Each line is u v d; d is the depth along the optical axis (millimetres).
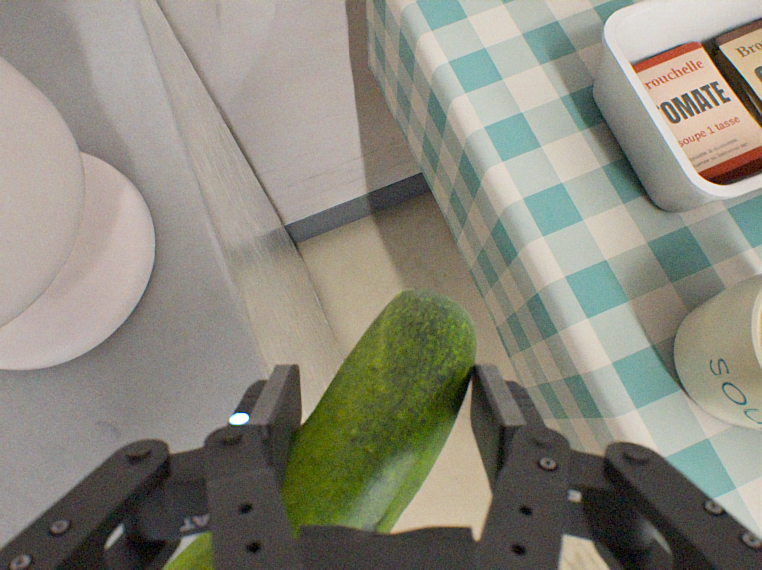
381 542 83
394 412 133
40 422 223
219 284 237
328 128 786
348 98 736
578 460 110
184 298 236
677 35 353
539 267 341
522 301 391
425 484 994
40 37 279
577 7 393
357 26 613
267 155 788
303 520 125
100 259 223
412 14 396
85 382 227
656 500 91
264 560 72
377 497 129
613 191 350
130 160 257
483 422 136
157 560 103
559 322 339
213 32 539
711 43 373
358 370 144
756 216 342
